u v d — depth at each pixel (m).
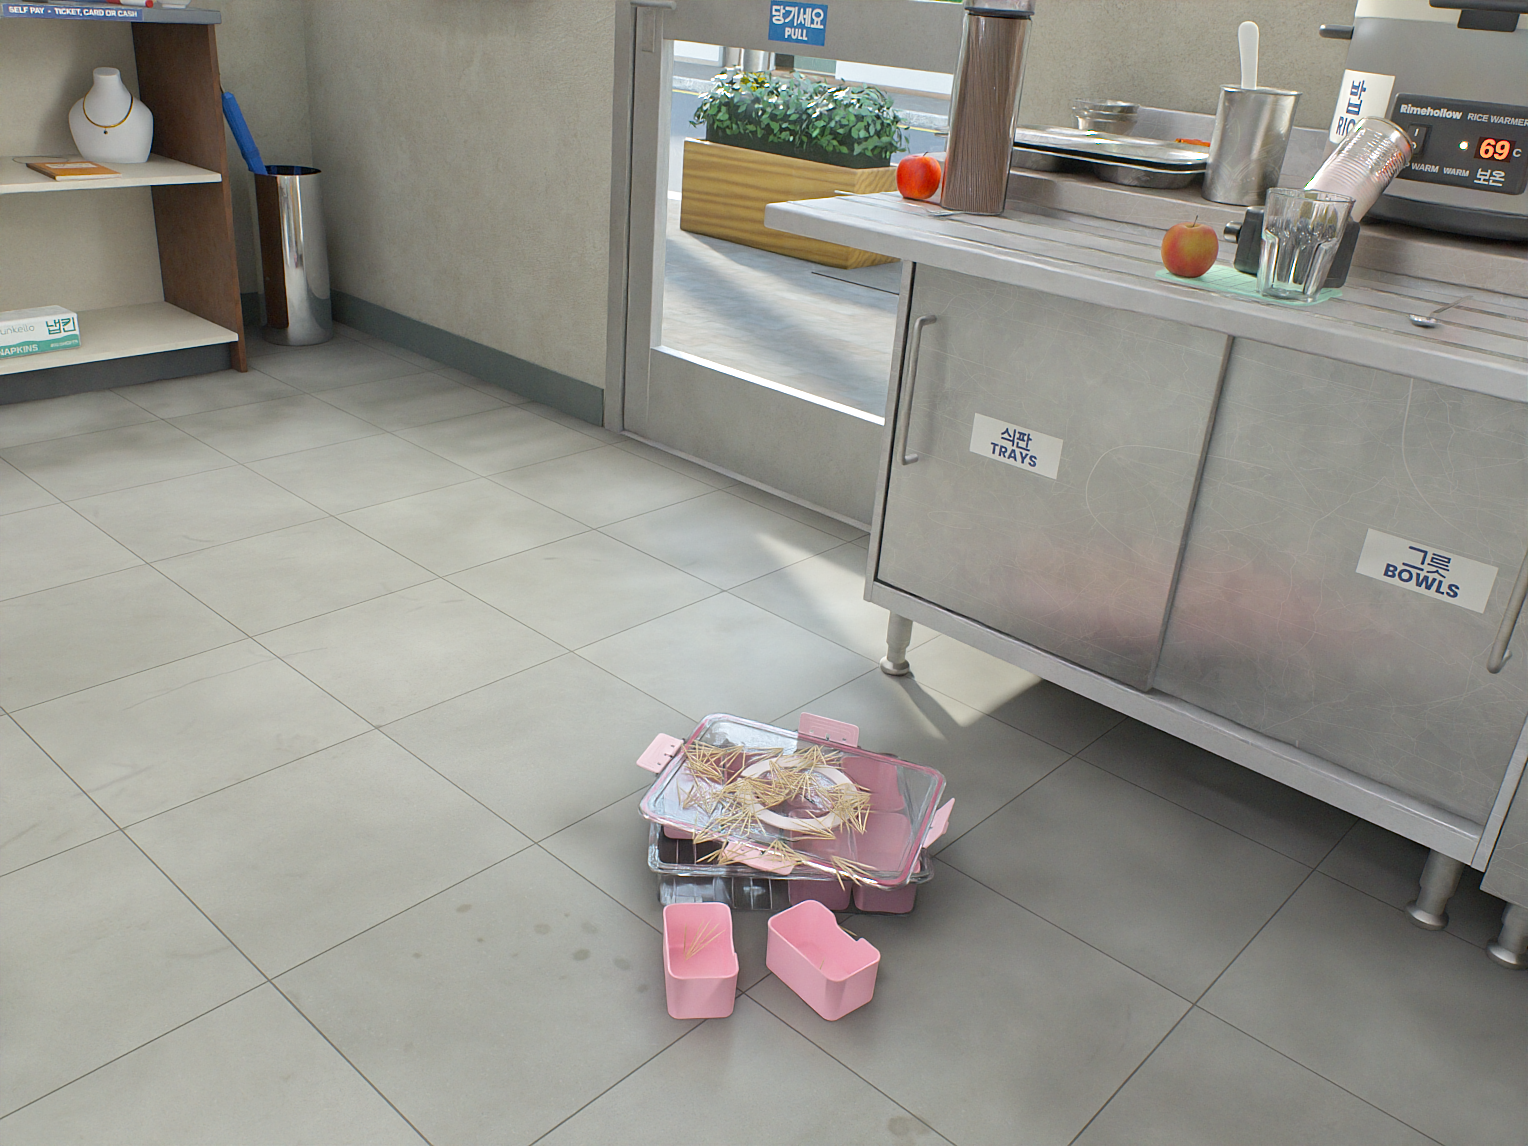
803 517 2.980
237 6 3.768
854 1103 1.423
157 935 1.582
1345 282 1.529
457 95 3.514
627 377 3.363
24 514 2.678
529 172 3.395
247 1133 1.329
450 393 3.632
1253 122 1.636
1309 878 1.861
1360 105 1.566
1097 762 2.105
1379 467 1.655
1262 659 1.833
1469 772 1.680
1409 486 1.636
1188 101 2.187
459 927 1.635
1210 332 1.734
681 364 3.214
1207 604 1.868
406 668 2.217
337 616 2.371
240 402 3.427
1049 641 2.044
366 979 1.540
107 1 3.197
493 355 3.701
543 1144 1.343
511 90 3.357
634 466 3.205
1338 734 1.786
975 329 1.983
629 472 3.164
